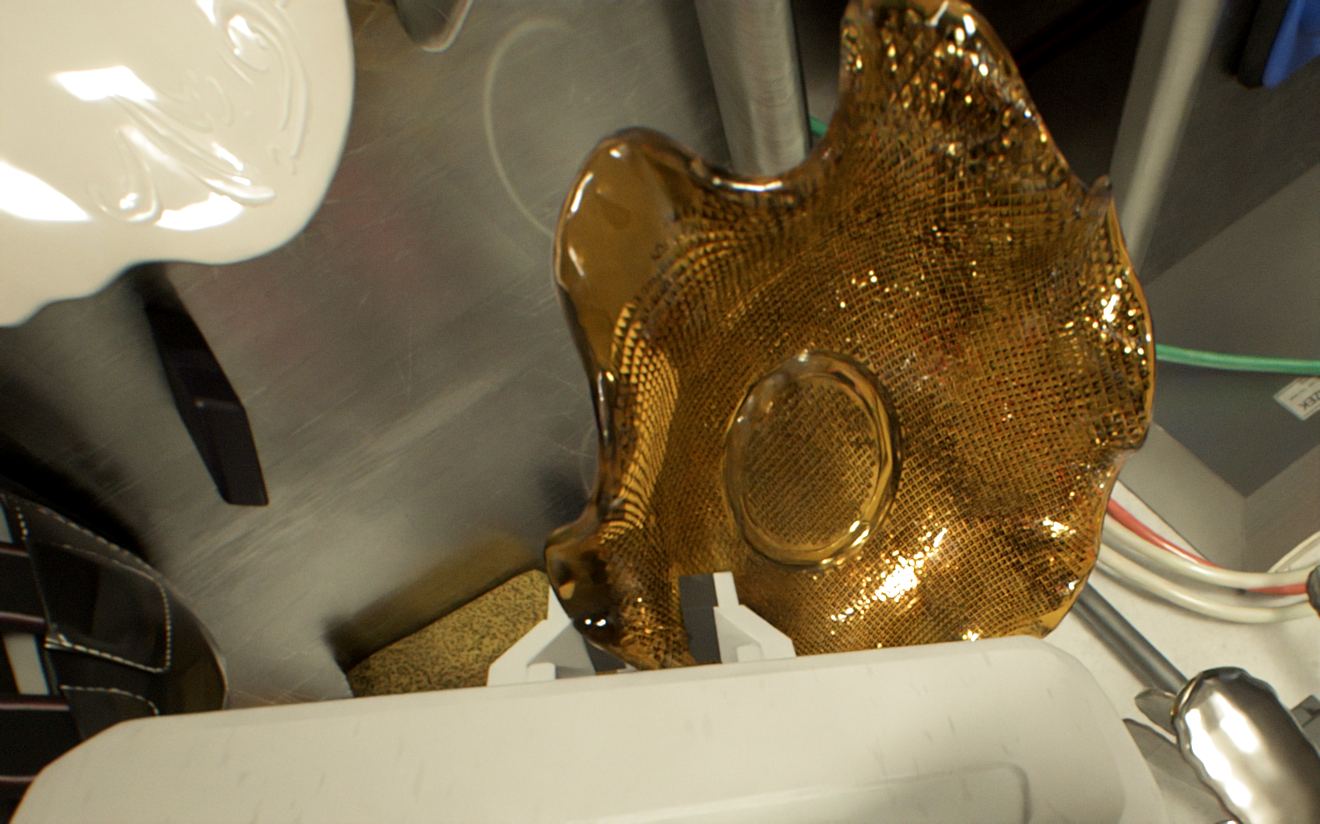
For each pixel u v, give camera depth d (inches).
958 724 4.79
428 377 10.53
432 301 9.78
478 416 11.45
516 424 11.96
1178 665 19.88
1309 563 20.26
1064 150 25.85
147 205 6.73
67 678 7.27
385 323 9.65
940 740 4.68
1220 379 19.10
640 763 4.28
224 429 7.91
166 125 6.58
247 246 7.17
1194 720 7.52
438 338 10.19
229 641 11.89
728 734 4.51
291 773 3.96
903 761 4.53
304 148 6.94
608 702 4.56
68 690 7.05
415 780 4.02
